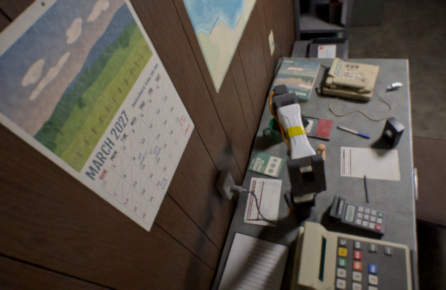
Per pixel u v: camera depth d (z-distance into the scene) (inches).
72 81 16.58
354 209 41.07
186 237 32.76
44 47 14.79
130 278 23.82
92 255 19.57
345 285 32.17
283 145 51.71
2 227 13.86
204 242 37.89
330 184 45.48
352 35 106.38
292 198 40.56
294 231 42.70
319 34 91.76
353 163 46.51
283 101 33.91
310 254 32.20
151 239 26.13
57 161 16.24
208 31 32.10
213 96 35.43
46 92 15.17
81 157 17.78
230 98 40.97
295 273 34.15
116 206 21.25
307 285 30.55
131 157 22.24
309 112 54.49
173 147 27.90
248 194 47.92
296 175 29.33
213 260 41.81
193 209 33.68
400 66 55.52
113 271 21.76
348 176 45.48
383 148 46.75
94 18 17.51
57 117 15.94
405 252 32.57
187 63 28.67
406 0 110.35
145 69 22.63
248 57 46.53
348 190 44.23
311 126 52.47
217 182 39.73
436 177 52.64
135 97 21.90
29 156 14.73
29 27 13.97
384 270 32.07
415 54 94.05
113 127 20.08
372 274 32.14
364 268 32.66
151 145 24.51
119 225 21.84
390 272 31.83
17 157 14.17
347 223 40.33
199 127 32.78
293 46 85.04
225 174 40.15
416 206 50.81
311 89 57.12
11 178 14.01
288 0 71.16
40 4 14.34
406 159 44.78
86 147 18.06
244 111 47.69
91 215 19.11
